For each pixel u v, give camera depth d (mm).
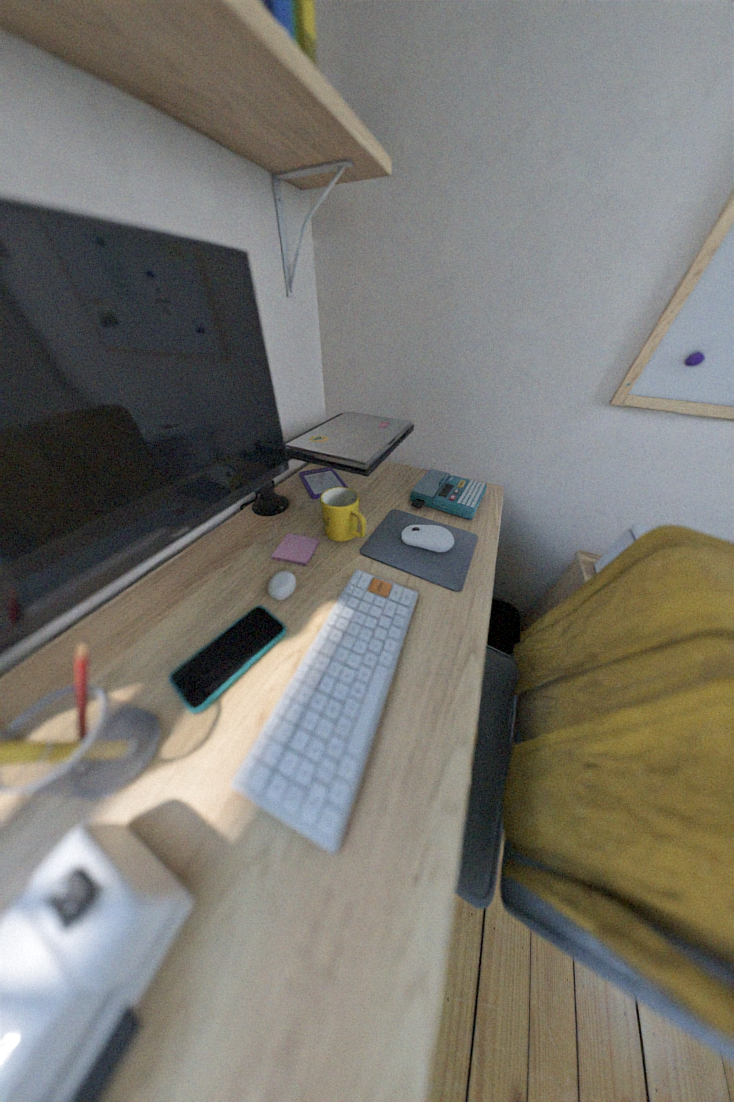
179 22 221
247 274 325
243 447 402
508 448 708
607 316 490
